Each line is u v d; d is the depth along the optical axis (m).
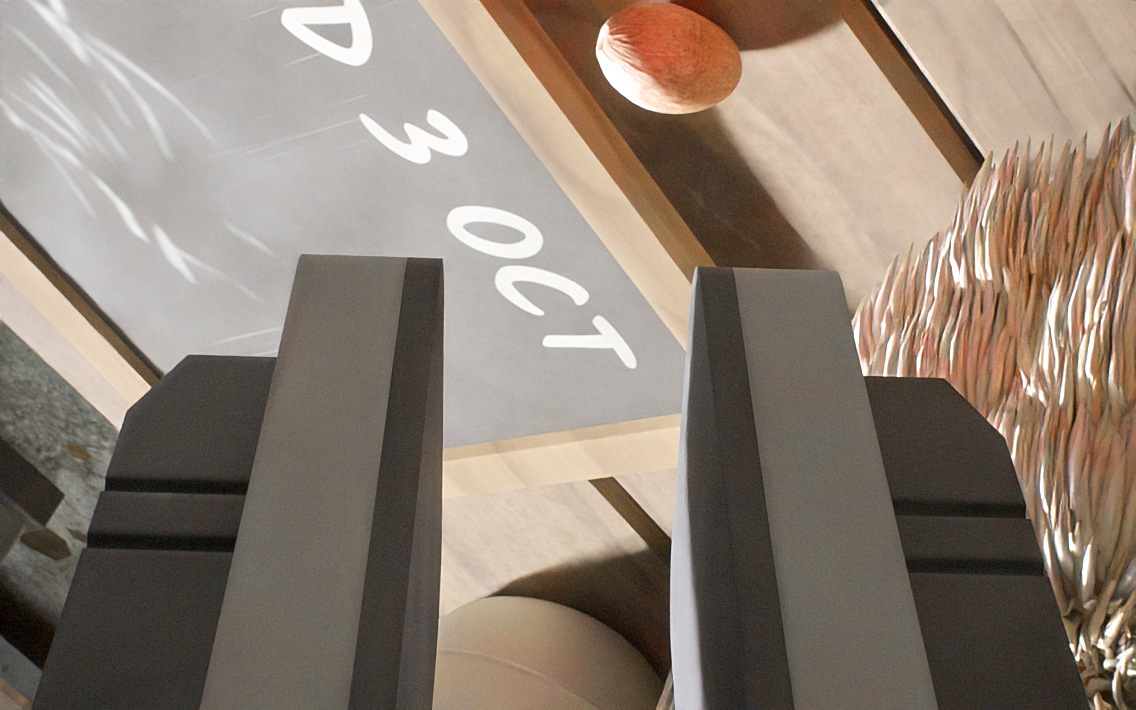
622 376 0.459
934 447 0.097
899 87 0.381
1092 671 0.311
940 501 0.093
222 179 0.459
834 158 0.399
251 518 0.083
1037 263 0.342
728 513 0.085
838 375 0.094
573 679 0.528
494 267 0.448
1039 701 0.082
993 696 0.082
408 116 0.422
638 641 0.553
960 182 0.392
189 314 0.502
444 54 0.405
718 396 0.092
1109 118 0.368
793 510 0.085
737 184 0.413
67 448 2.273
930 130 0.386
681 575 0.107
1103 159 0.351
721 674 0.085
